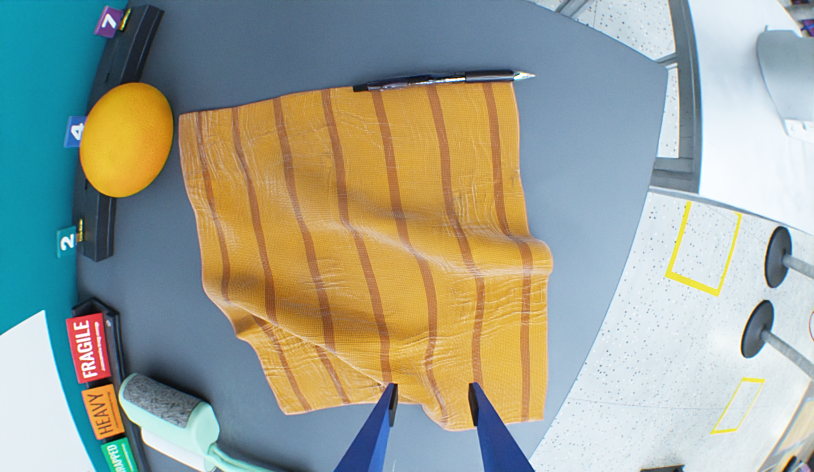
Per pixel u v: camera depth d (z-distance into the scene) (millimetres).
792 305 1195
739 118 282
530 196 297
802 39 135
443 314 319
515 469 101
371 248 310
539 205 298
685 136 329
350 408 345
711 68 274
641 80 268
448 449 352
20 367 200
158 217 316
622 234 298
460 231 290
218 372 347
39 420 217
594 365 1293
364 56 280
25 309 226
